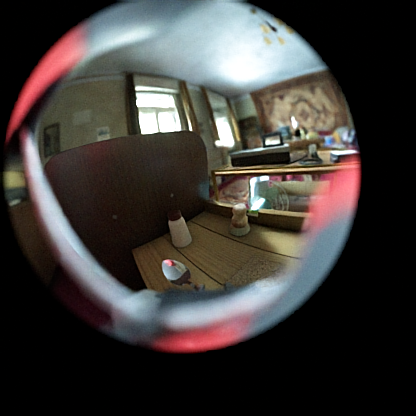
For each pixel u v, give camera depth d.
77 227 0.182
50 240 0.423
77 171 0.182
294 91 1.883
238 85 3.046
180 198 0.377
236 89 3.356
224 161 3.269
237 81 2.782
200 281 0.152
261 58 1.443
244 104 3.826
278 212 0.215
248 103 3.659
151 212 0.316
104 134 1.562
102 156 0.217
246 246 0.207
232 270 0.156
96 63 1.061
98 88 1.391
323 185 0.353
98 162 0.213
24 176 0.323
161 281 0.164
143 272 0.191
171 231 0.280
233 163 0.522
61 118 1.034
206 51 1.508
